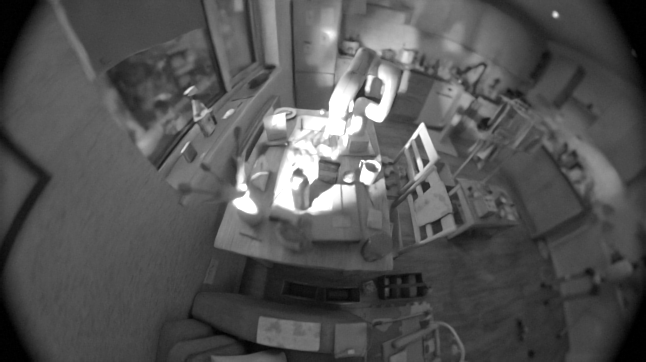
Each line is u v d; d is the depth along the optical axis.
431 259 1.279
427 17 1.309
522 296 0.932
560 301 0.609
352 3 1.361
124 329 0.220
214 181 0.794
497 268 1.167
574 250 0.772
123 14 0.187
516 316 0.827
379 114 0.687
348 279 1.192
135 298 0.297
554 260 1.046
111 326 0.182
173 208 0.518
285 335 0.509
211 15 0.576
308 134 0.991
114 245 0.261
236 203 0.432
